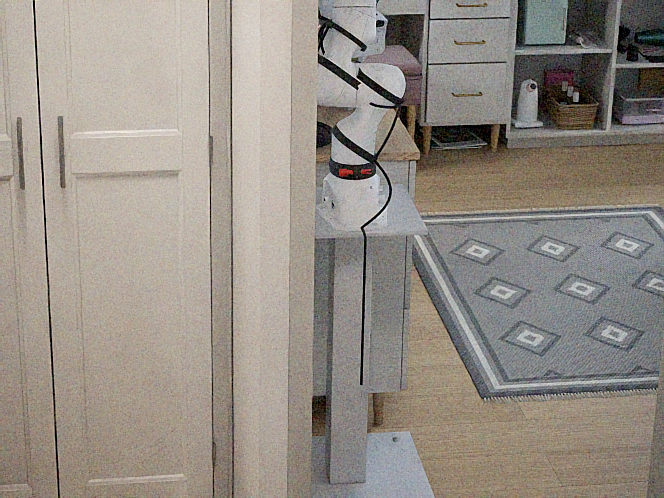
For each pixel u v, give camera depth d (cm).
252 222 355.1
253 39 337.9
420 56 698.7
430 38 689.0
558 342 541.7
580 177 690.9
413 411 496.8
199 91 389.4
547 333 547.9
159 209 399.9
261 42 325.9
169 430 423.1
